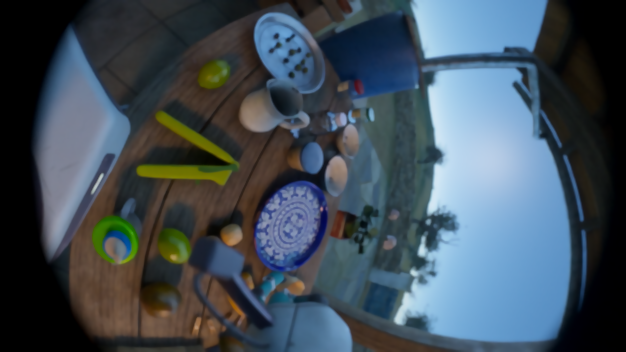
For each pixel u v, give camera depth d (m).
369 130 3.271
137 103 0.115
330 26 1.913
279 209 0.378
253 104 0.238
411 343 0.242
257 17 0.272
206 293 0.202
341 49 0.591
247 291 0.052
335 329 0.053
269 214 0.351
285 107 0.303
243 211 0.304
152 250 0.130
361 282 3.532
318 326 0.052
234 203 0.287
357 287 3.289
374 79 0.635
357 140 0.685
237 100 0.282
